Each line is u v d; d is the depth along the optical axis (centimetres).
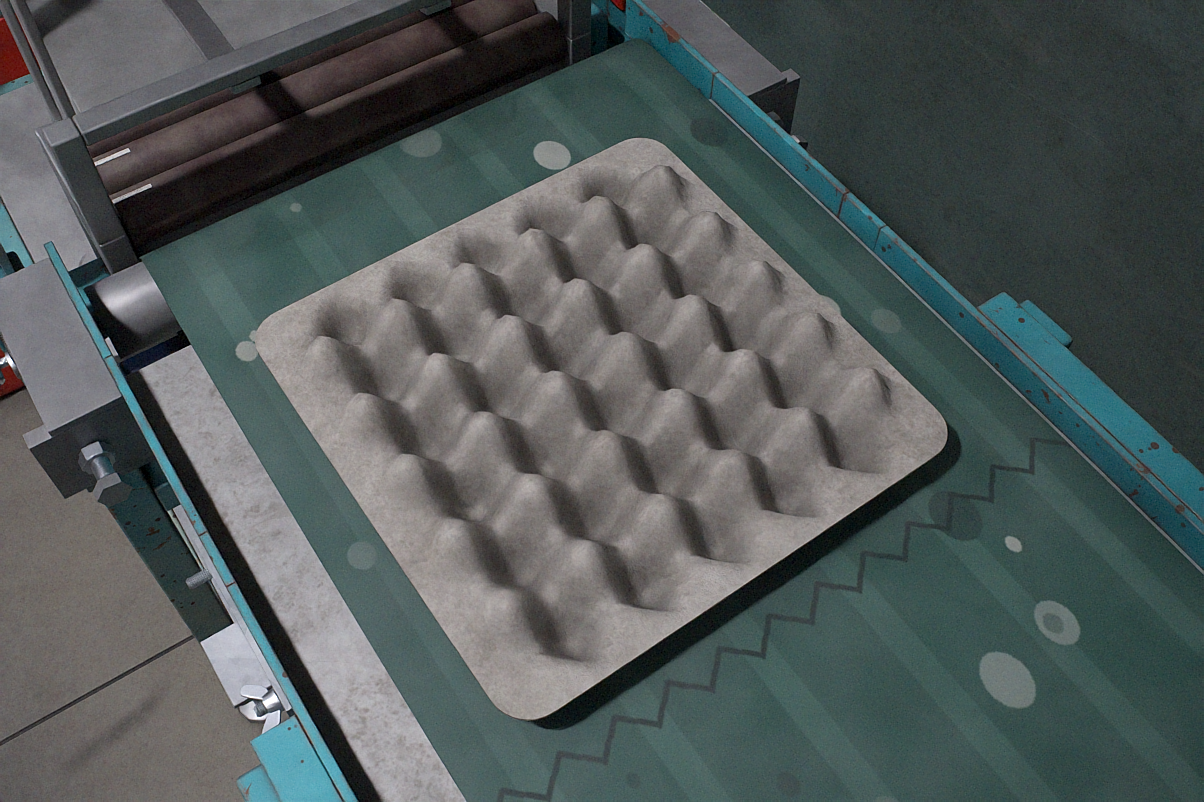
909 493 67.6
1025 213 105.6
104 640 151.7
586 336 70.7
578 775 58.4
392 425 66.2
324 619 63.4
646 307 72.6
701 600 60.9
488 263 76.0
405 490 63.1
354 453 65.7
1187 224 90.8
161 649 151.2
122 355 77.4
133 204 80.0
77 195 75.1
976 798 57.9
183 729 145.3
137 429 72.9
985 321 72.5
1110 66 90.0
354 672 61.7
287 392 67.9
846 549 65.6
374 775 58.7
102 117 72.9
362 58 88.5
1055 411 70.3
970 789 58.1
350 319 72.6
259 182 83.7
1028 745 59.4
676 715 60.2
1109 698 60.8
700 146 83.3
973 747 59.3
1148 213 93.6
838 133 123.7
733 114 85.2
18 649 150.8
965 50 102.4
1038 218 104.5
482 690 60.8
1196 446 100.9
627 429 69.0
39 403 69.7
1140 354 101.6
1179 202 90.5
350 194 80.3
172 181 81.1
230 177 82.3
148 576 157.0
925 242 119.9
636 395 68.6
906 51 108.9
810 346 68.9
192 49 106.5
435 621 62.9
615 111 85.2
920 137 112.9
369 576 64.3
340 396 67.8
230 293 75.3
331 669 61.8
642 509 62.3
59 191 119.9
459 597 60.9
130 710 146.6
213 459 68.9
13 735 144.6
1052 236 104.1
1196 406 98.8
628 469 64.5
